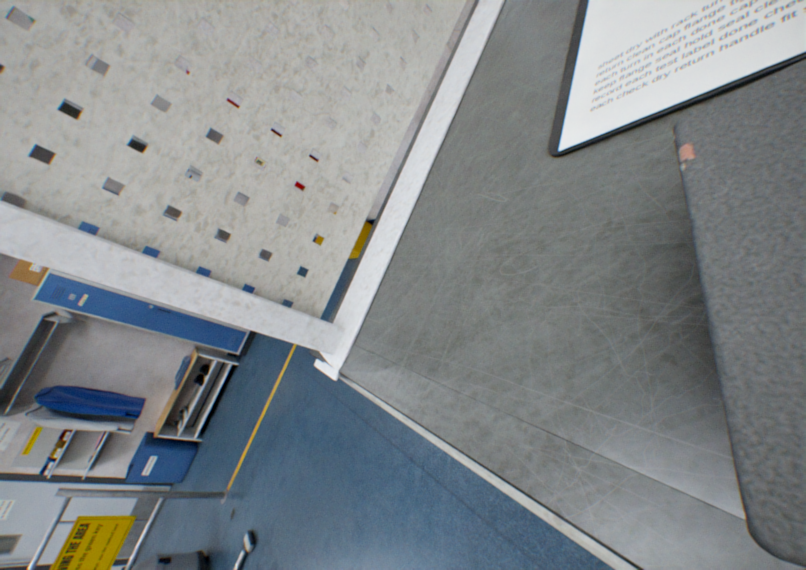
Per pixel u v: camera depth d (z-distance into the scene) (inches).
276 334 10.88
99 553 82.94
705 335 4.52
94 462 132.41
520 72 10.62
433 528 42.43
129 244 9.40
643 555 4.07
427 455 47.85
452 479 43.21
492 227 8.66
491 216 8.86
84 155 8.66
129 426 122.01
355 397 67.63
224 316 9.94
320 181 12.26
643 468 4.45
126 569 86.31
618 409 4.93
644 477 4.40
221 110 10.24
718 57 5.79
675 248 5.22
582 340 5.74
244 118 10.61
